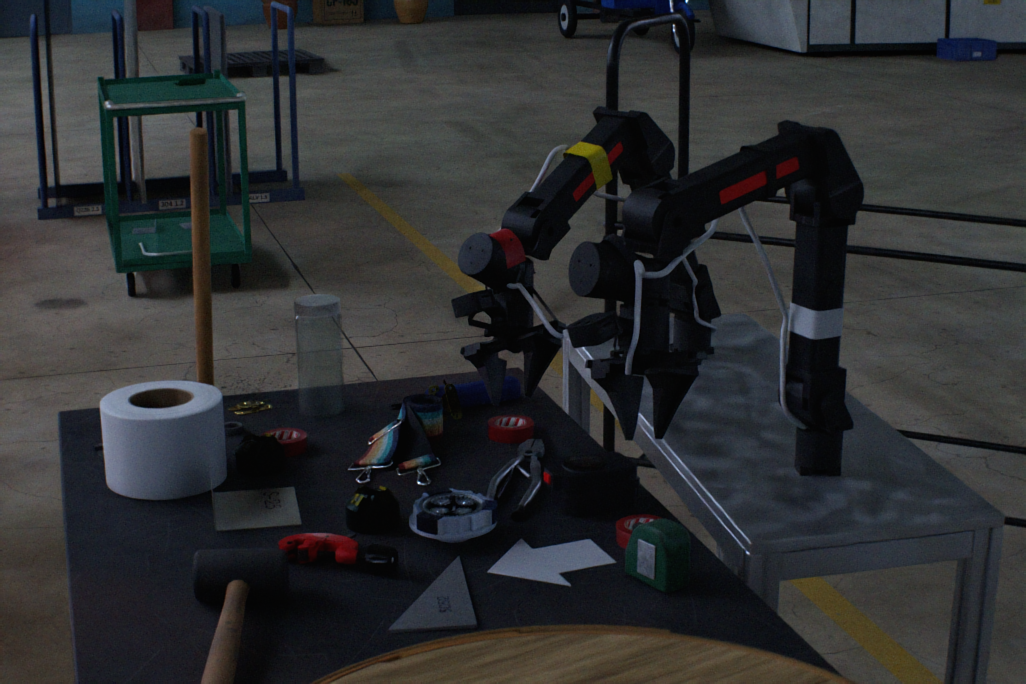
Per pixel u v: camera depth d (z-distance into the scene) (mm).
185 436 1832
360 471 1938
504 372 2134
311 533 1703
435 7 20232
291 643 1487
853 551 1784
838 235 1863
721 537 1861
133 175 8464
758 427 2131
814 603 3448
